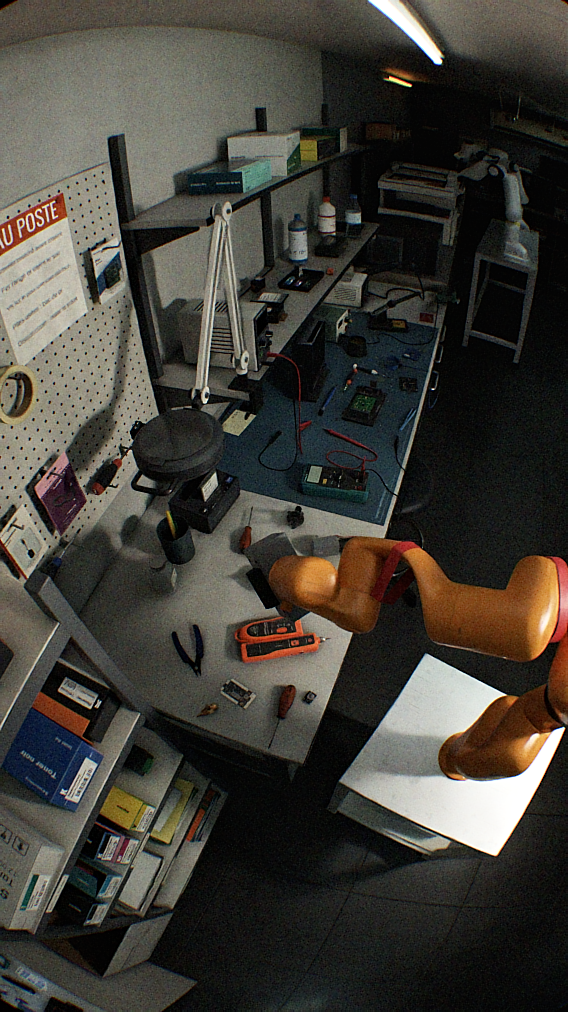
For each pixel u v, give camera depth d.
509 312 3.923
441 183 2.330
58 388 0.853
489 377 3.215
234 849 1.440
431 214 2.434
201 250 1.211
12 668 0.460
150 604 1.132
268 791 1.604
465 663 1.911
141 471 0.825
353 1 0.447
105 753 0.691
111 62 0.556
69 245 0.738
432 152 3.911
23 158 0.542
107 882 0.694
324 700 0.971
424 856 1.296
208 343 0.890
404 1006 0.819
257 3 0.477
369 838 1.454
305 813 1.540
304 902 1.280
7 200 0.565
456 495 2.514
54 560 0.920
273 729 0.932
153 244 0.896
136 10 0.377
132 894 0.938
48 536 0.931
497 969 0.882
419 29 0.572
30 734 0.614
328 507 1.306
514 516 2.407
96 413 0.991
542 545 2.277
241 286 1.507
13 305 0.670
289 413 1.561
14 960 0.463
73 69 0.487
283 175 1.088
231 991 0.945
